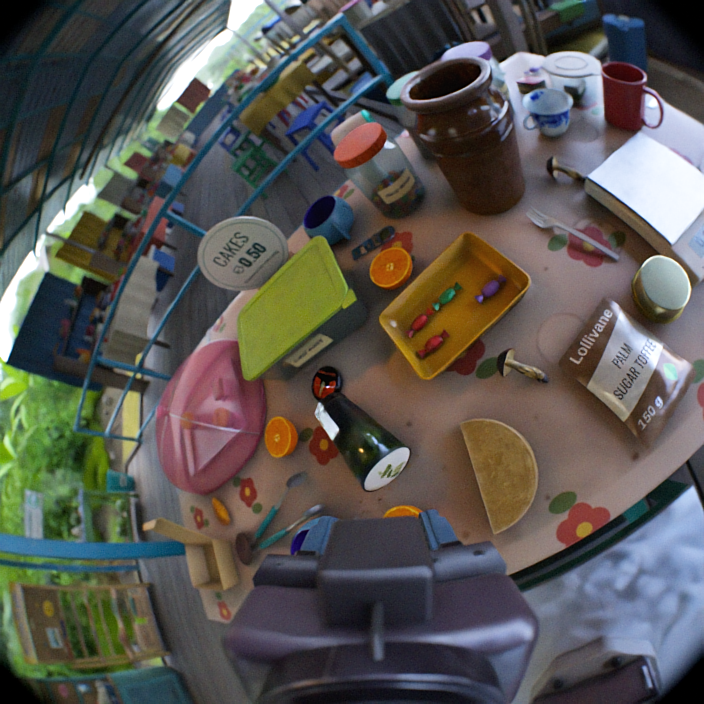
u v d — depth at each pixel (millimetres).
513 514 254
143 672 1518
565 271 308
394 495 371
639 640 155
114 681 1123
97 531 4562
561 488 251
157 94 7158
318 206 583
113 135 4976
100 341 1847
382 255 457
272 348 471
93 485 5100
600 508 215
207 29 5104
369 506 387
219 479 580
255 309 537
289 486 451
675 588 160
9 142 1035
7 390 6040
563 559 489
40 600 1272
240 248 563
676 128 190
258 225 532
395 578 60
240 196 3240
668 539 206
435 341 382
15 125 976
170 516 2297
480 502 303
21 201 1960
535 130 367
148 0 1283
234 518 554
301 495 465
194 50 6425
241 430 533
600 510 215
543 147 354
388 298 469
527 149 372
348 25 922
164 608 2102
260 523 504
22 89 777
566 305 300
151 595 2348
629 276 251
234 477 586
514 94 408
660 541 214
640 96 186
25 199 2053
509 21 895
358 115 415
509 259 327
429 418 375
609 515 206
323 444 467
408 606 58
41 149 1853
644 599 189
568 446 261
